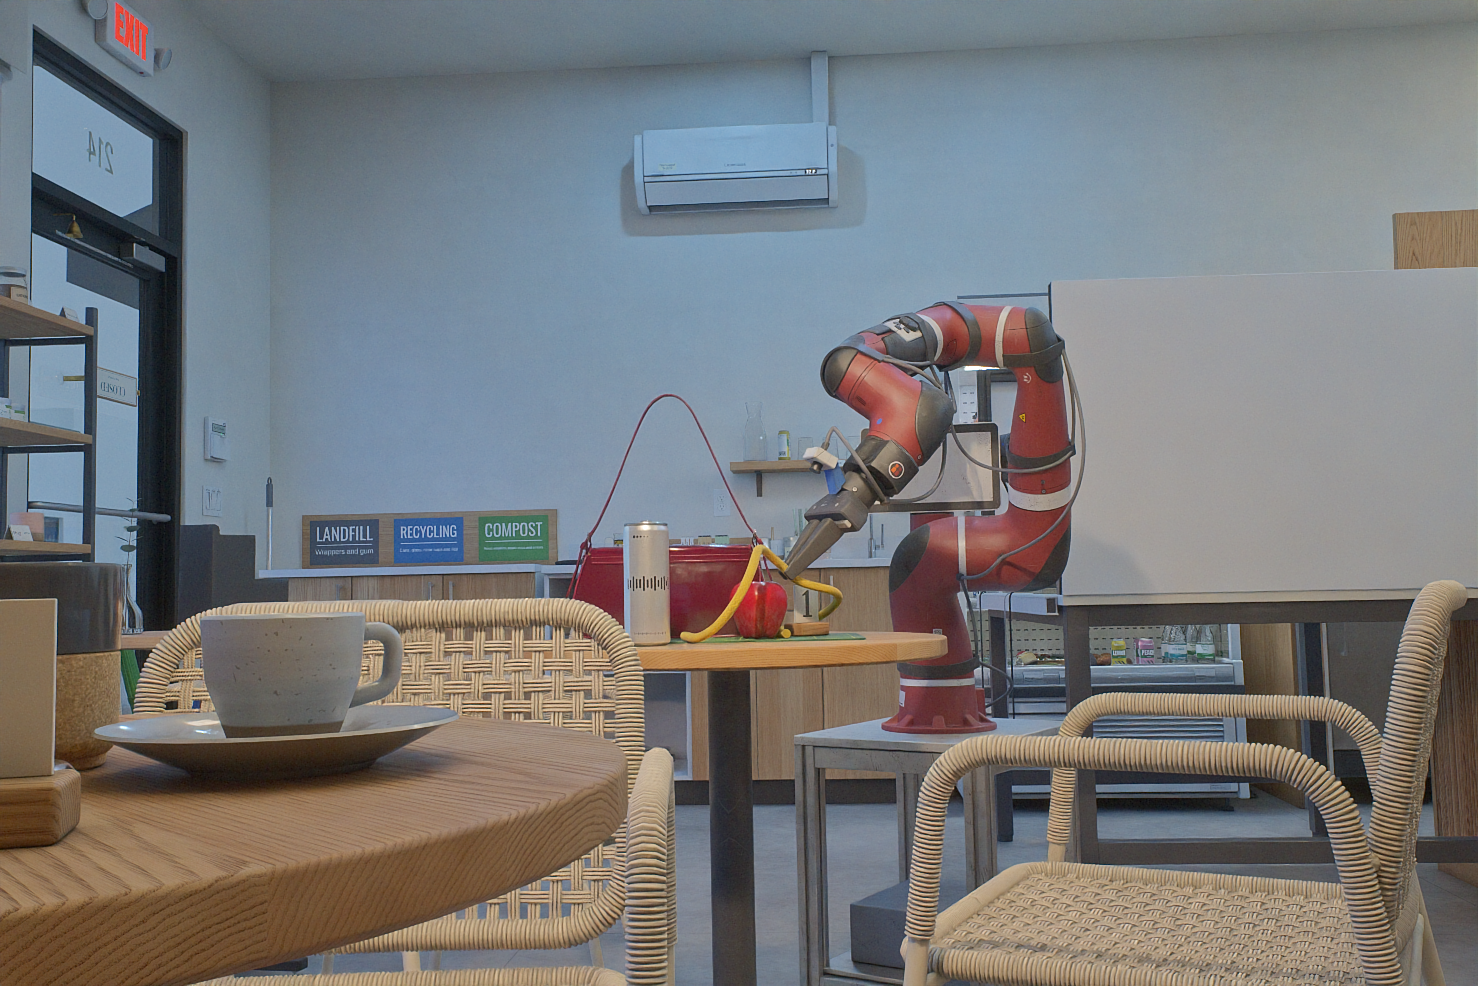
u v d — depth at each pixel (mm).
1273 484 3137
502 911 3534
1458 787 3691
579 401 5825
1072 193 5731
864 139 5813
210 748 492
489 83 5954
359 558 5828
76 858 371
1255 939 1471
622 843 1331
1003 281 5727
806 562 1844
